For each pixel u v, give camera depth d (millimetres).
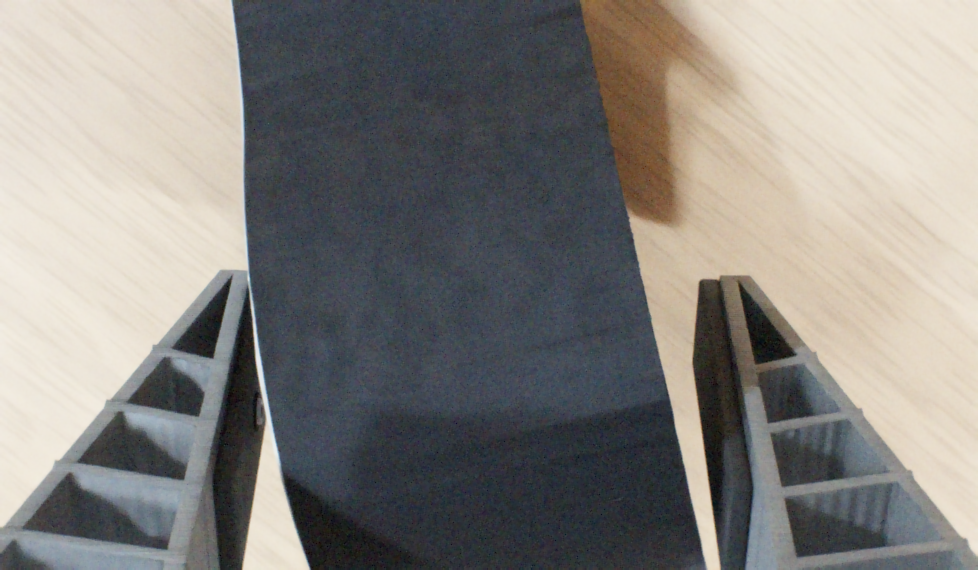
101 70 210
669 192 210
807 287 212
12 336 216
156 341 215
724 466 171
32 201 213
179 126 211
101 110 211
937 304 211
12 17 209
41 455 218
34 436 218
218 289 190
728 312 186
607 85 208
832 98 208
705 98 208
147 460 173
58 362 216
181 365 179
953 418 214
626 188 210
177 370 179
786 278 211
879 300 211
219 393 173
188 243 213
